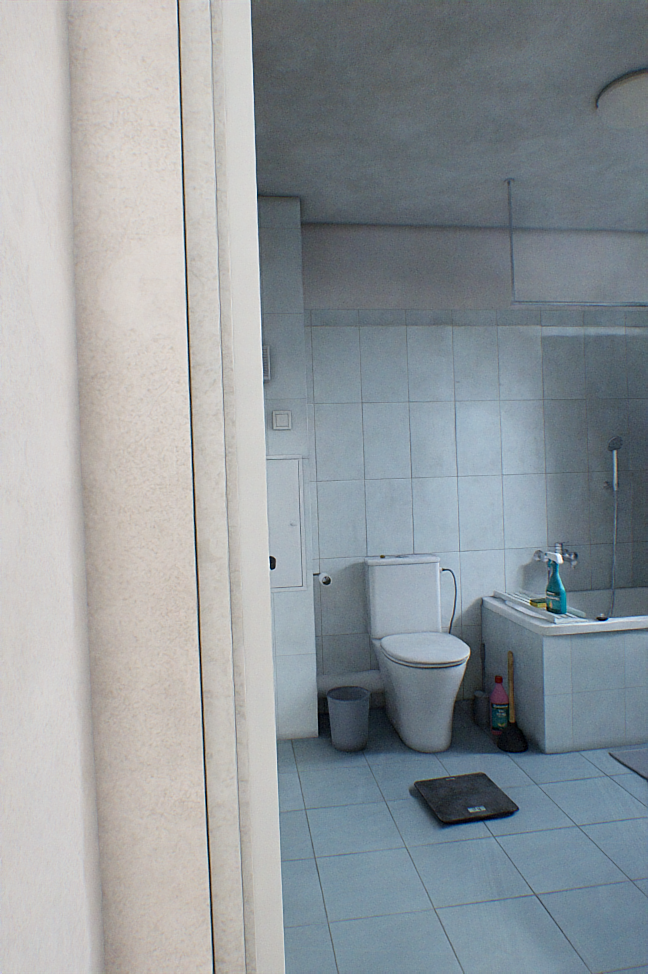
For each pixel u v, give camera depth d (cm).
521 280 338.3
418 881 185.6
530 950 156.1
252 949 64.8
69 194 56.2
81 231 57.4
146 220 58.2
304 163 260.3
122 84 57.8
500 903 174.3
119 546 58.1
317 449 323.8
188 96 59.9
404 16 177.1
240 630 64.4
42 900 41.9
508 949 156.8
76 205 57.3
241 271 71.7
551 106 223.9
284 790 244.2
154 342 58.4
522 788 238.7
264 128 232.9
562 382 341.3
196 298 60.2
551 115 229.7
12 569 39.3
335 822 219.9
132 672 58.4
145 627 58.5
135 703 58.4
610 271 345.2
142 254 58.2
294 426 291.8
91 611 57.8
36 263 46.2
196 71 60.0
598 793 232.3
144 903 58.7
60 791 47.1
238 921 61.2
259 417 72.1
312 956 157.1
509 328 337.1
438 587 314.8
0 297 38.8
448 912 171.6
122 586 58.2
